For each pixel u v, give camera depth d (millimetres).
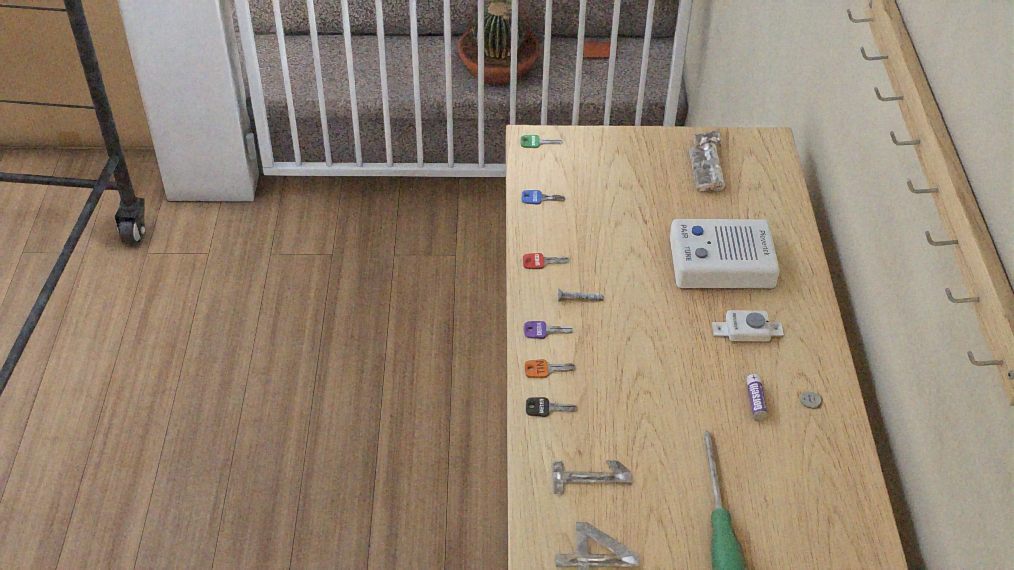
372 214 2559
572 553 1103
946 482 1075
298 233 2516
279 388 2230
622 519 1129
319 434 2159
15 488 2071
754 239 1346
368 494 2072
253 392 2223
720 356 1269
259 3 2602
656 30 2656
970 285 983
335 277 2429
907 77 1135
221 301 2380
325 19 2631
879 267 1265
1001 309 924
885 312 1245
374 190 2612
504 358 2287
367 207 2574
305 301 2383
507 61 2503
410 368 2267
